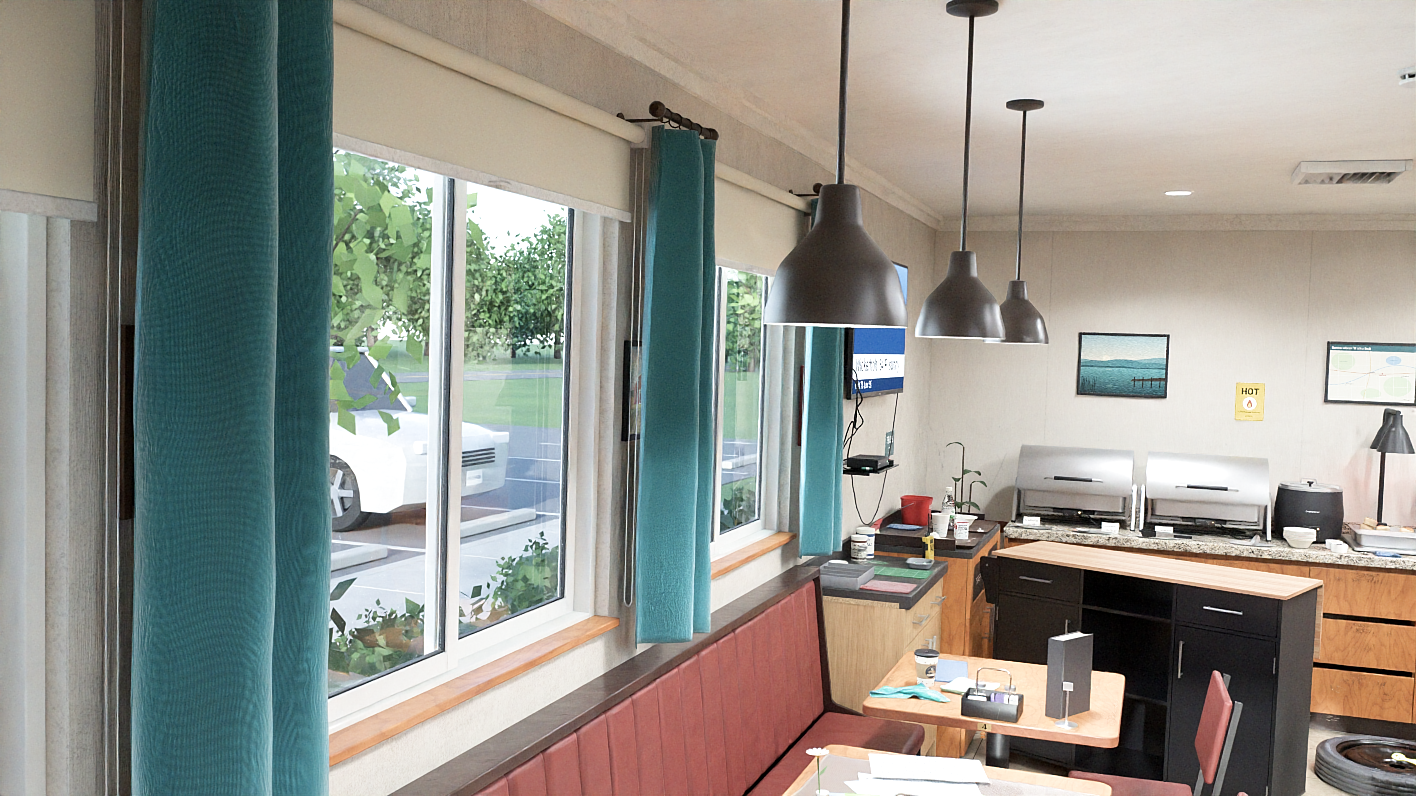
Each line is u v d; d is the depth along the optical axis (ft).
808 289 5.467
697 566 10.762
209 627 5.330
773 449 15.056
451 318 8.107
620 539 10.386
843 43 5.667
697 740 11.278
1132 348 22.596
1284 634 15.258
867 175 17.627
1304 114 12.793
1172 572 16.502
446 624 8.201
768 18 9.739
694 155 10.196
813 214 14.578
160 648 5.294
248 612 5.342
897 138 15.111
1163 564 17.122
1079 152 15.708
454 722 8.014
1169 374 22.412
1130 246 22.576
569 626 9.803
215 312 5.277
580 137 9.215
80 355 5.099
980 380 23.624
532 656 8.836
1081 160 16.350
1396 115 12.666
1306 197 19.249
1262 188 18.415
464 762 7.908
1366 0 8.686
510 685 8.700
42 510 5.099
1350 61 10.468
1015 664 14.021
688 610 10.385
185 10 5.192
